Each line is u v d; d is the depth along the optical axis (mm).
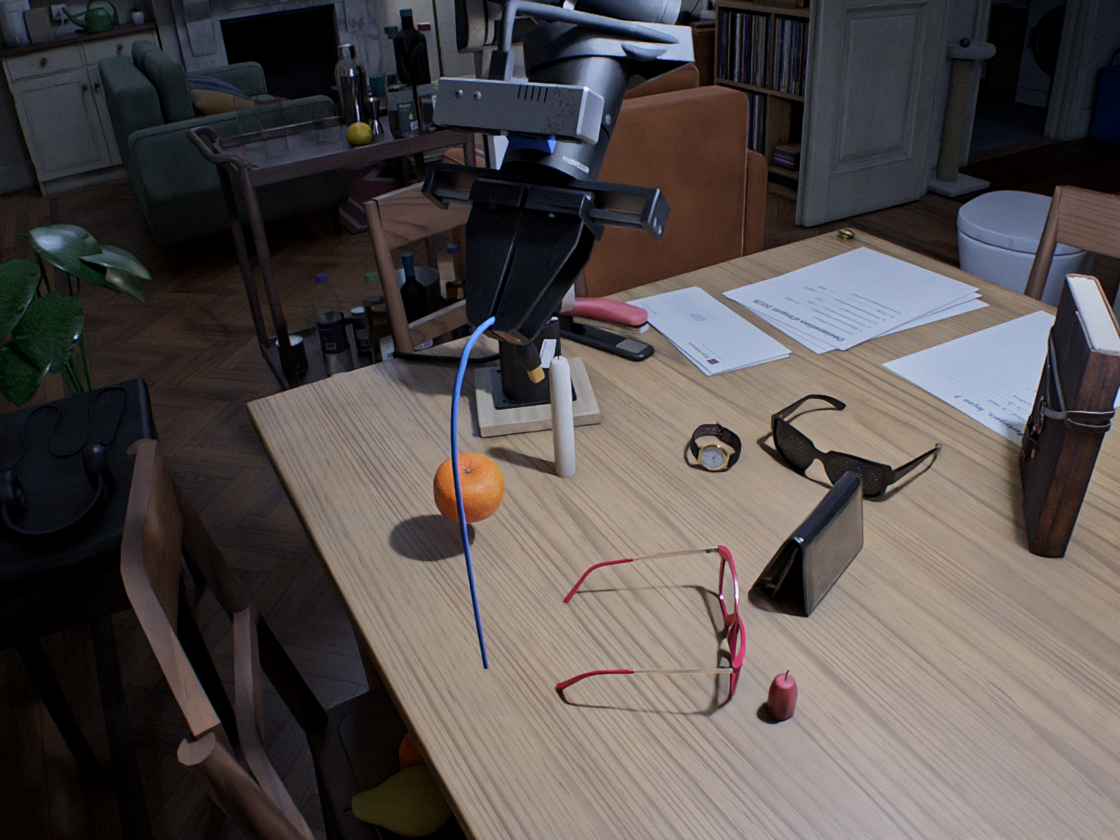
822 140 3343
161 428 2438
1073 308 688
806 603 668
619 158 2114
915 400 941
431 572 747
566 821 536
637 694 621
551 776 565
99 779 1398
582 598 710
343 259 3503
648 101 2171
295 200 3560
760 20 3773
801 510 790
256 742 711
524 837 528
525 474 864
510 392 949
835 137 3370
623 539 771
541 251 480
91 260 1838
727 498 812
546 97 432
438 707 620
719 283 1239
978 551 726
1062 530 695
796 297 1179
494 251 490
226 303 3191
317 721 962
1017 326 1079
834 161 3439
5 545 1194
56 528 1178
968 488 802
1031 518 730
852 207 3588
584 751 581
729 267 1287
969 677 611
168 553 690
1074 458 659
